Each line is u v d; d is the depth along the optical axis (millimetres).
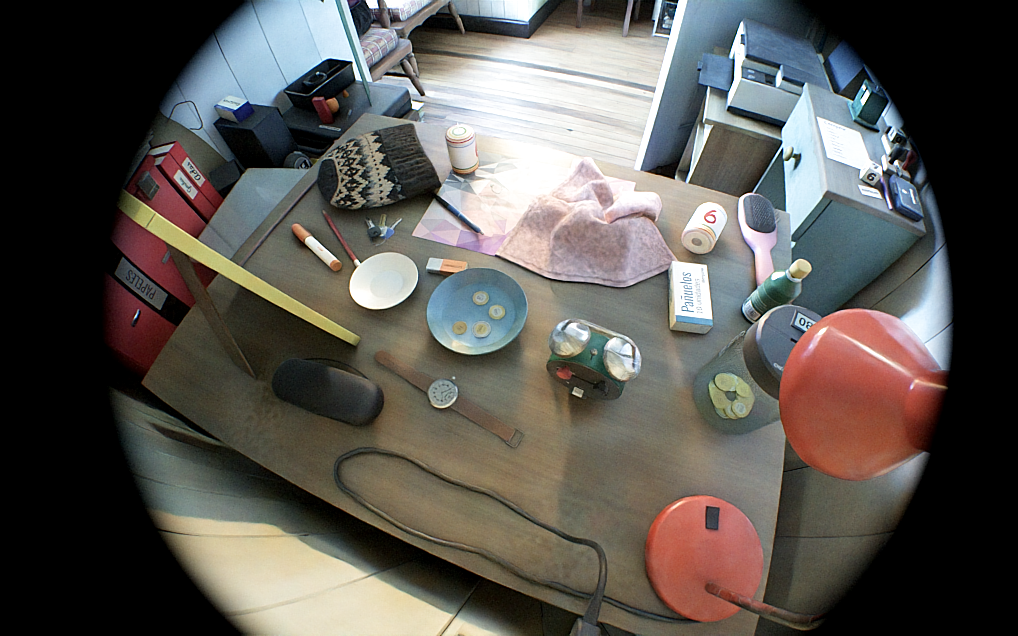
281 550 332
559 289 557
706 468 432
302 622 218
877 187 590
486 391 483
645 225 592
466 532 404
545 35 2475
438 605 381
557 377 448
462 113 2000
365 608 293
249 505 418
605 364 371
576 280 560
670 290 542
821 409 193
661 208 635
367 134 689
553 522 408
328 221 623
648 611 362
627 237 536
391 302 534
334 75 952
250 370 475
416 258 589
